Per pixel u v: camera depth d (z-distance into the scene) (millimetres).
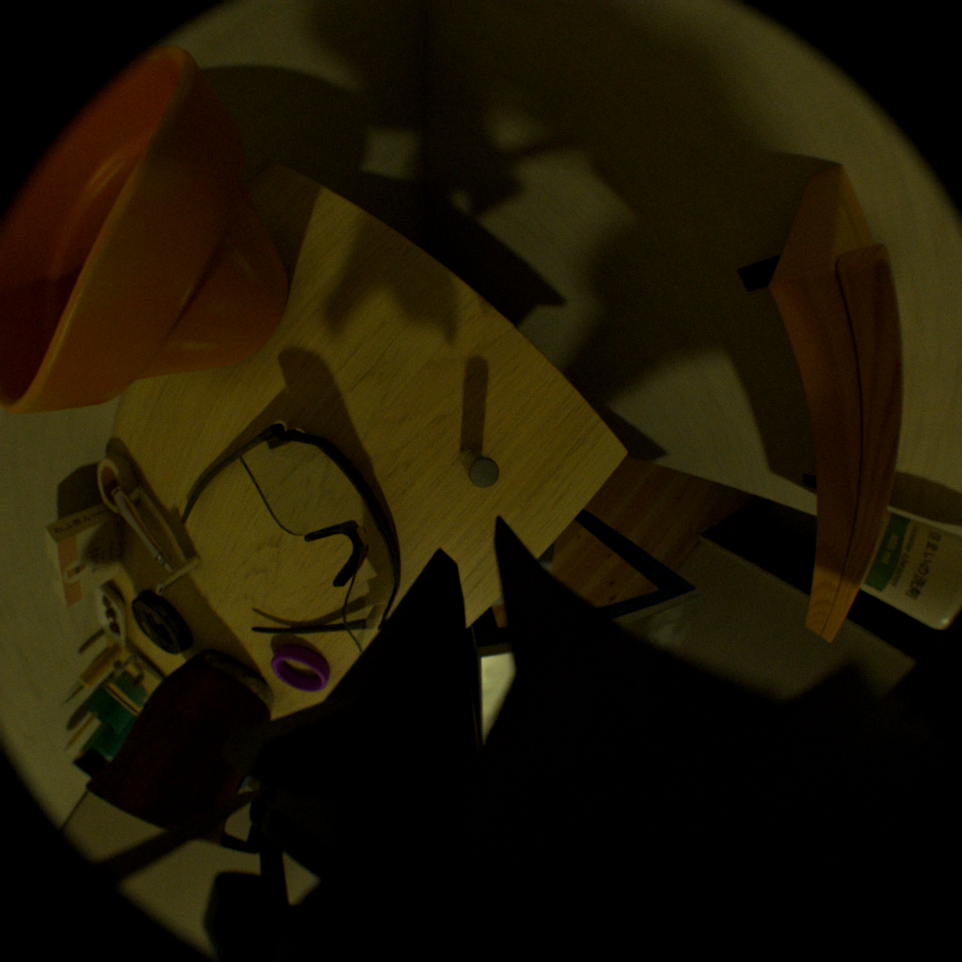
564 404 173
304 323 131
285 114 57
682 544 1257
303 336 133
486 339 154
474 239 311
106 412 95
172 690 106
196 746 85
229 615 169
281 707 207
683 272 158
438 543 183
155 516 135
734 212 82
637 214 139
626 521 1128
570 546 1104
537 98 81
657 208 122
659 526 1181
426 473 170
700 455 369
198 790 60
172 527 141
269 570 166
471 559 191
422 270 135
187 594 156
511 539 67
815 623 124
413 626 63
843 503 59
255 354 129
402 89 85
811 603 118
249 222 58
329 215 112
